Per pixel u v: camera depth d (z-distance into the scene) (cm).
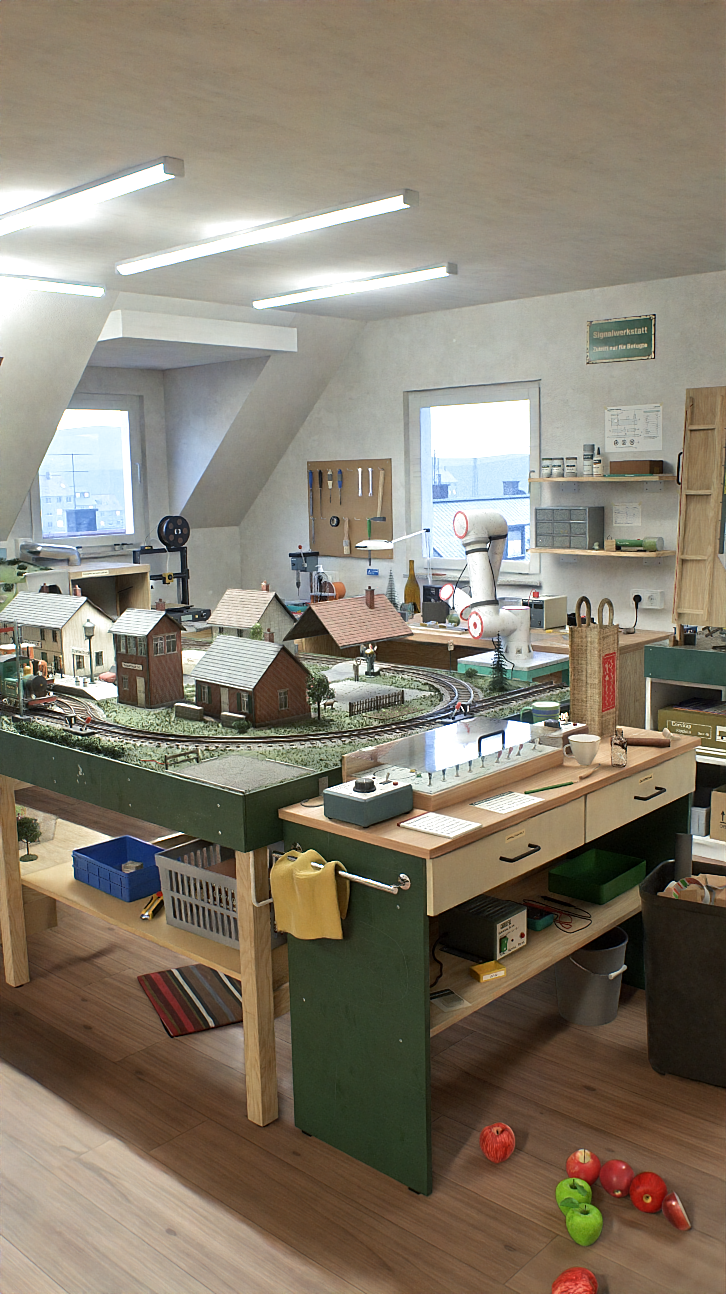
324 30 209.9
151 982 340.7
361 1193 239.3
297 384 627.2
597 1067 288.7
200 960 281.2
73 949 370.3
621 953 309.1
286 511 680.2
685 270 475.0
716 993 271.2
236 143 281.2
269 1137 261.1
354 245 411.6
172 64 225.2
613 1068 287.9
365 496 632.6
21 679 337.3
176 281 476.7
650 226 387.7
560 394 539.4
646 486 514.0
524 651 463.4
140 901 319.2
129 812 276.6
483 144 287.0
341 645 334.0
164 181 315.4
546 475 536.3
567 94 249.0
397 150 291.0
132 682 346.4
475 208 357.5
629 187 333.3
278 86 240.2
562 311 532.6
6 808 333.2
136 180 300.3
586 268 467.5
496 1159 246.8
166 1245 223.4
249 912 256.0
